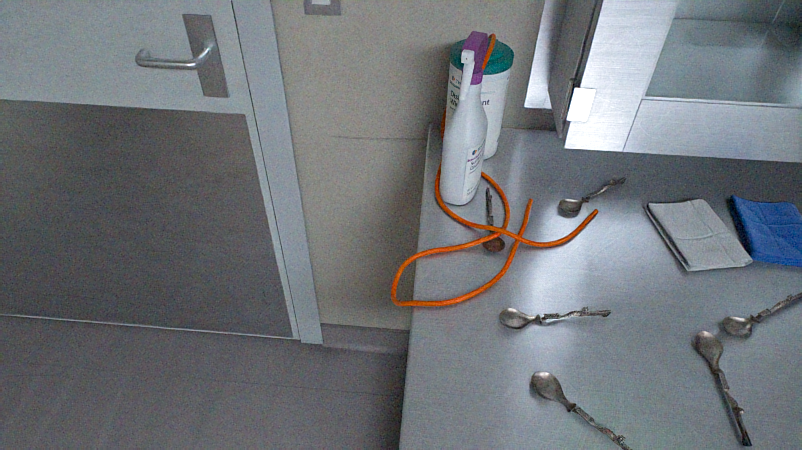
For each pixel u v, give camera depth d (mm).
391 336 1693
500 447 619
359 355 1721
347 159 1233
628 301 776
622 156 1034
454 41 1017
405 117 1142
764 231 877
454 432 631
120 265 1562
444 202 929
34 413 1566
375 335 1697
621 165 1013
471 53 733
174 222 1417
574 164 1013
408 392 667
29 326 1786
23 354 1708
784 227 880
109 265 1566
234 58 1075
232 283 1573
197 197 1346
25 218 1458
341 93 1116
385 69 1070
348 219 1364
